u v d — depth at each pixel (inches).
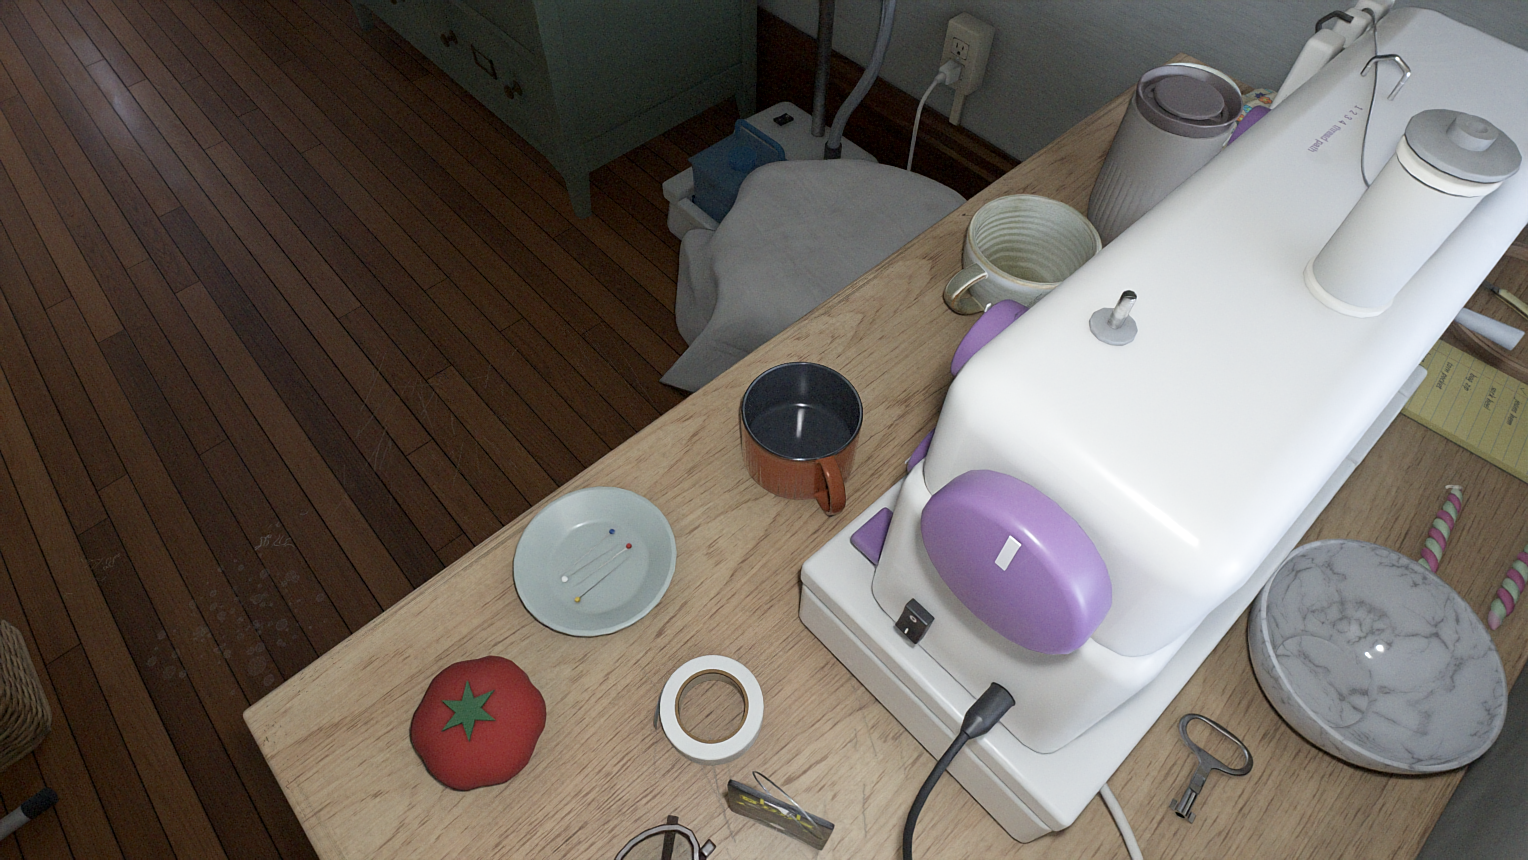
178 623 51.33
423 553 54.04
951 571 11.49
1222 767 18.24
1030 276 26.58
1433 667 18.43
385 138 78.29
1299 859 17.36
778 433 23.32
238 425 59.79
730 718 19.16
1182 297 11.13
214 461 58.06
